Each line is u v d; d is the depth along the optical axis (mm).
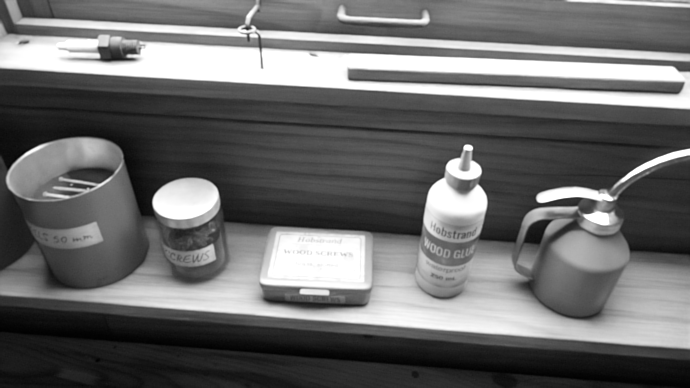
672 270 571
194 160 563
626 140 504
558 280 499
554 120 496
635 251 592
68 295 524
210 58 496
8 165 588
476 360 762
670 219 564
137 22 531
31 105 531
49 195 503
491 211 577
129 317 760
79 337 804
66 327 789
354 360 786
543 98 452
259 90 467
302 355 788
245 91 469
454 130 512
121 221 510
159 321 760
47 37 523
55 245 490
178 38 516
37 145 566
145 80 470
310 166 556
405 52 507
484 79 462
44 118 542
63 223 472
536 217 483
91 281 524
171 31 513
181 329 769
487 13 498
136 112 527
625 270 569
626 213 564
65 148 531
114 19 531
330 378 723
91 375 718
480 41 517
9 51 497
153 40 519
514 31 507
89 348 751
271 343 774
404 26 478
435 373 733
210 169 569
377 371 734
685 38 499
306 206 593
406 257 576
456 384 721
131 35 518
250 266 560
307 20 516
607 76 457
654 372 747
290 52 510
